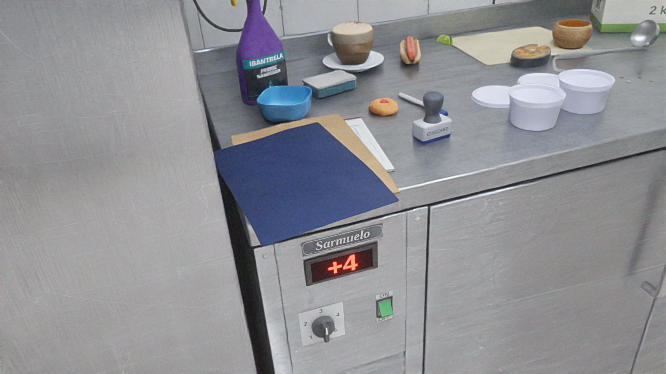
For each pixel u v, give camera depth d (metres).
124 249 0.591
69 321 0.613
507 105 1.027
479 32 1.469
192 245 0.616
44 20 0.462
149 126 0.535
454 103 1.061
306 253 0.800
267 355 0.994
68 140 0.517
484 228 0.892
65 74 0.488
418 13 1.436
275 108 0.999
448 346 1.012
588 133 0.913
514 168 0.849
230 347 0.708
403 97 1.093
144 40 0.495
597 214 0.965
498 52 1.306
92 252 0.581
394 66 1.274
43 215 0.544
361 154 0.880
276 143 0.940
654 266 1.098
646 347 1.243
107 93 0.507
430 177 0.823
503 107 1.027
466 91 1.110
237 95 1.177
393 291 0.896
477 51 1.323
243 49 1.060
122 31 0.486
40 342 0.614
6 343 0.601
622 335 1.185
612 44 1.308
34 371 0.630
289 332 0.867
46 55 0.476
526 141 0.903
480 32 1.468
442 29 1.450
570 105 0.982
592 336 1.150
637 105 0.997
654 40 1.242
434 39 1.440
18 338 0.603
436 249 0.881
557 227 0.948
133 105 0.520
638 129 0.914
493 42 1.377
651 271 1.103
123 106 0.517
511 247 0.935
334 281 0.845
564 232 0.960
